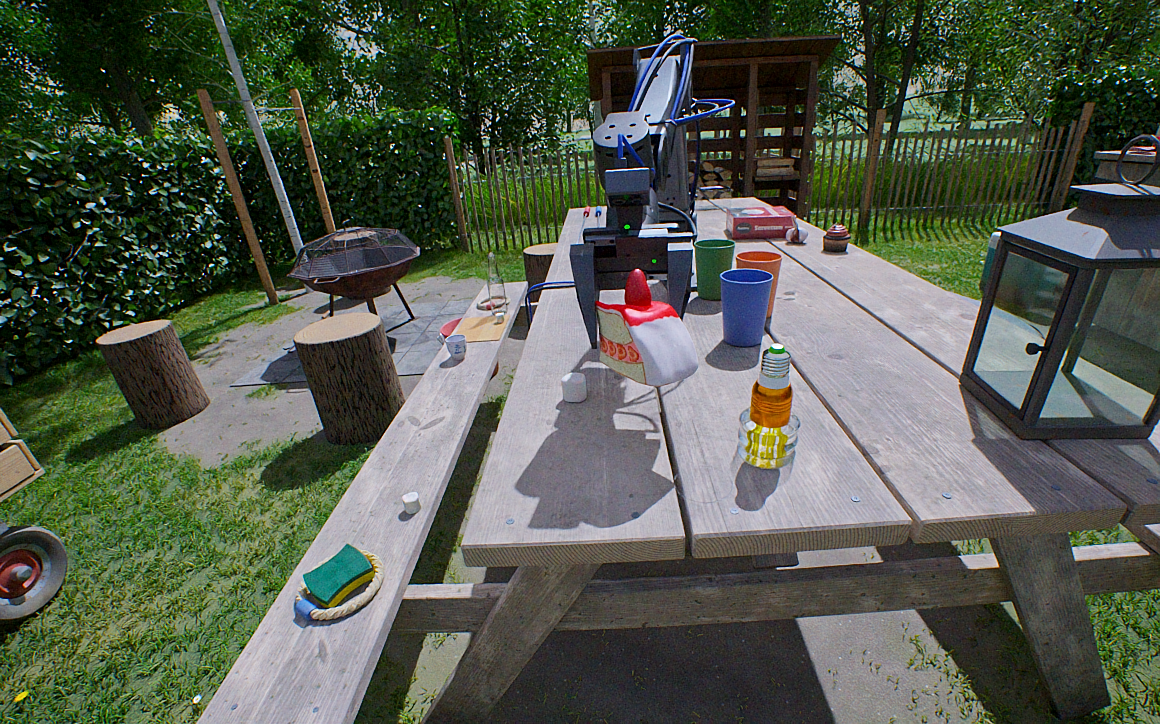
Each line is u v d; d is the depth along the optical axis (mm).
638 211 506
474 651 792
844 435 524
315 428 2109
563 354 763
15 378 2881
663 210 947
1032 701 932
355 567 759
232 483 1774
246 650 673
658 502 455
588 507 456
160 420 2200
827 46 3421
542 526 438
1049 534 669
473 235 5335
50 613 1294
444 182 4689
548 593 723
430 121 4437
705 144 4223
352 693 612
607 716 993
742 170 4167
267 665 651
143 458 1984
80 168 3229
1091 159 4571
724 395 617
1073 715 894
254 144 4532
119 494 1767
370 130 4553
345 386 1873
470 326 1770
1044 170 4508
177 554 1474
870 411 562
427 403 1292
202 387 2393
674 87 681
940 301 857
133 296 3744
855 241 4411
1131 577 756
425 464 1051
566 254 1351
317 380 1858
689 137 5348
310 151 3973
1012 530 412
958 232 4474
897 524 408
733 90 3980
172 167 3888
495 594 778
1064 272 431
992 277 533
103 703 1062
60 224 3057
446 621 804
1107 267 404
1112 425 472
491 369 1477
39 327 2848
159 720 1013
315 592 721
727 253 886
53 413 2442
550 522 442
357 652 664
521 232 4861
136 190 3596
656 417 585
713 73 3749
